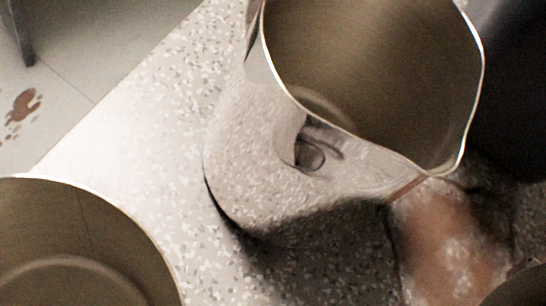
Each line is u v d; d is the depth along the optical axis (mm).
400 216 268
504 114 256
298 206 200
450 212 274
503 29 217
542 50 209
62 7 1361
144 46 1355
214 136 228
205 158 248
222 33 294
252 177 204
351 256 255
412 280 255
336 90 274
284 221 216
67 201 152
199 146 264
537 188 291
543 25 198
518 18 206
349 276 251
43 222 178
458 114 181
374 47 234
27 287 223
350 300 246
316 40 245
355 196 182
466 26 185
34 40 1308
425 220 269
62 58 1301
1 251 197
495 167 291
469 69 186
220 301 236
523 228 279
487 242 271
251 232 242
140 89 271
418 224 267
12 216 165
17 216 167
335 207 193
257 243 250
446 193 278
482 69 176
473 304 255
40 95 1252
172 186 254
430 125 213
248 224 236
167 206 249
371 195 180
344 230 227
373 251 258
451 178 283
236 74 194
